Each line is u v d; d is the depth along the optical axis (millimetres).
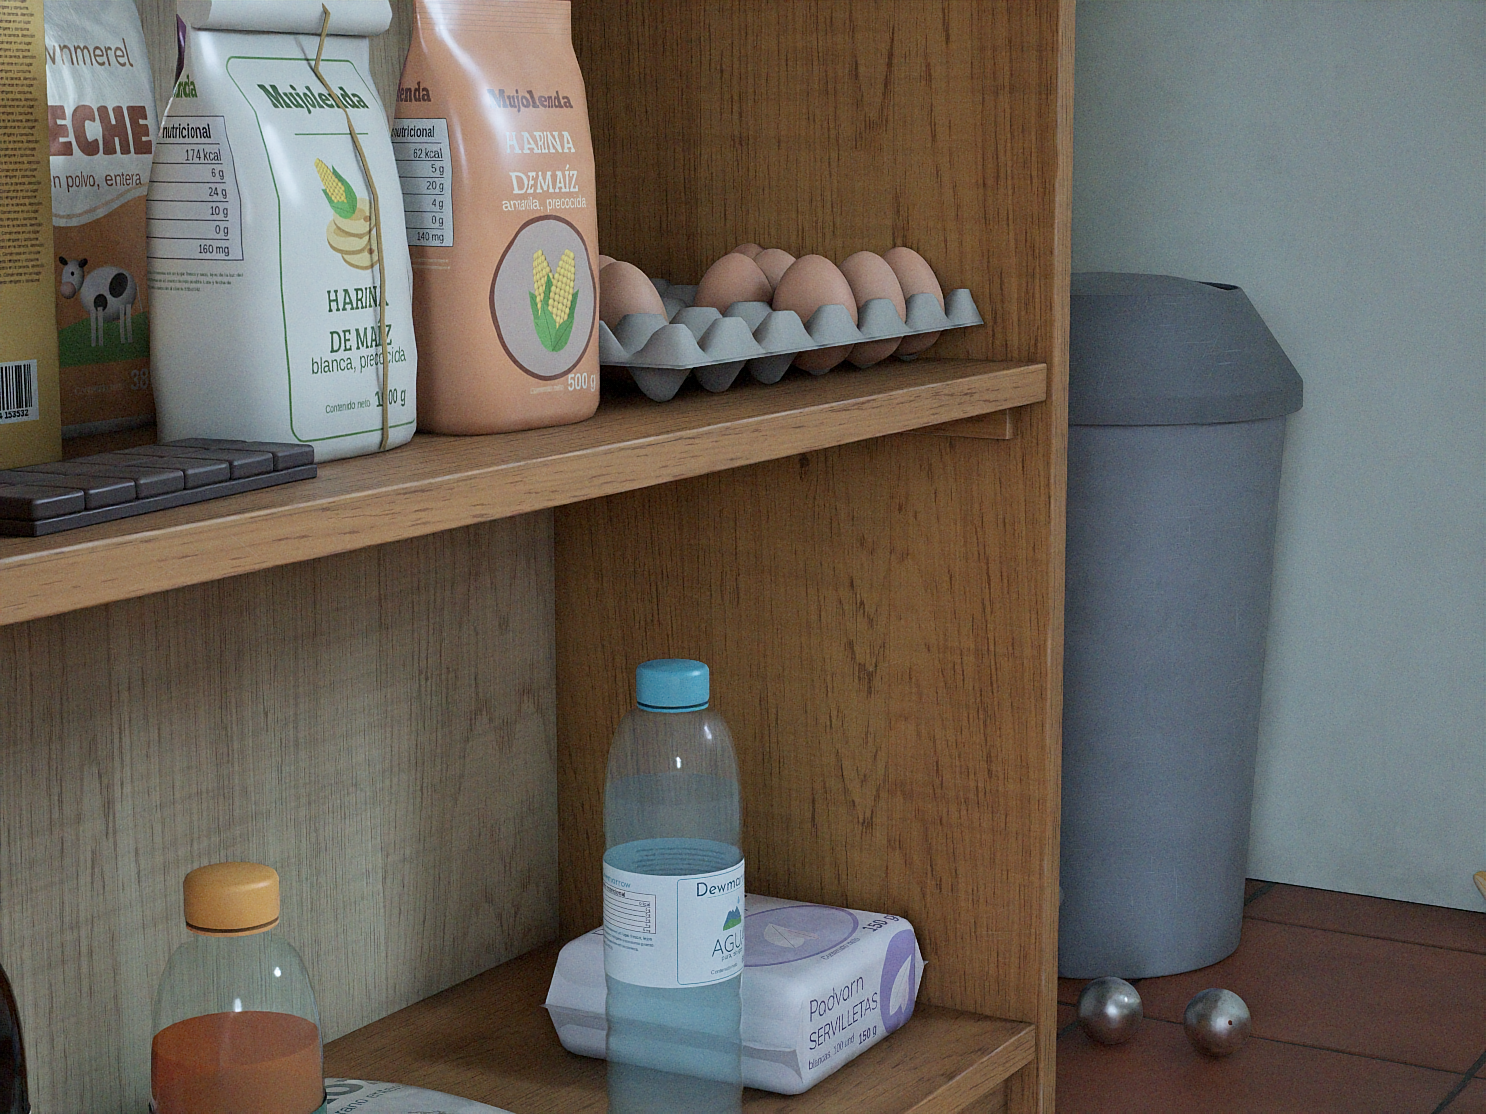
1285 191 2018
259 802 1377
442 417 1085
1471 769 2007
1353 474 2022
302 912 1414
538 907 1605
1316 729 2065
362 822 1452
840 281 1306
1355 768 2053
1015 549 1436
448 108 1065
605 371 1250
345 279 1000
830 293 1300
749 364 1273
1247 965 1893
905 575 1472
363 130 1020
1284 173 2017
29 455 990
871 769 1500
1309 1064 1694
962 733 1468
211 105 961
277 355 975
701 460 1118
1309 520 2044
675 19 1497
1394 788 2039
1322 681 2057
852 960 1392
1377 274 1991
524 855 1588
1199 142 2047
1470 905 2022
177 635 1314
